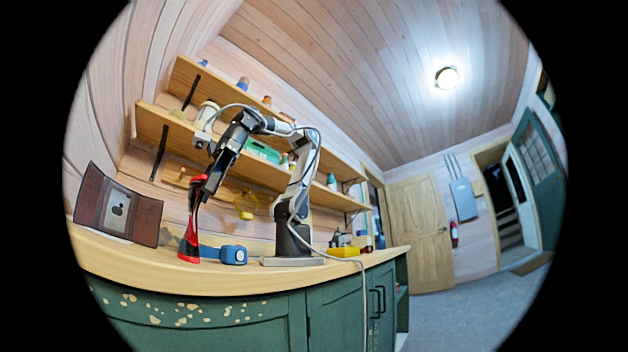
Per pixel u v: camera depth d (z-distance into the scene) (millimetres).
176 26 262
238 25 859
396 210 2596
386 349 446
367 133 2158
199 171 608
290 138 561
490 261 1348
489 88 1145
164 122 378
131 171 374
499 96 1182
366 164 2448
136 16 81
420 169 2716
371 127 2041
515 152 1470
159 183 467
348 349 297
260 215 818
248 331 169
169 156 525
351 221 1405
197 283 138
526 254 972
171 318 99
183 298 126
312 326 251
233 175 735
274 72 1320
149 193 423
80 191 68
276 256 334
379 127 2037
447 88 1272
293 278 251
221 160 280
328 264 355
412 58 1124
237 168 676
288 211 398
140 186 397
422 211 2299
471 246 1680
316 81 1436
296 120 1359
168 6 149
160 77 411
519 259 1024
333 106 1732
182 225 509
